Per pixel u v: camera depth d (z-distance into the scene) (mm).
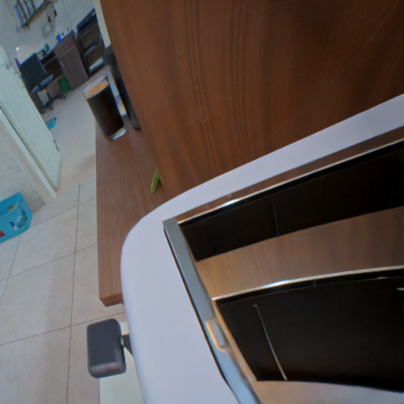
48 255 2132
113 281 419
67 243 2104
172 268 143
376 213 117
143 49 221
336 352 135
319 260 112
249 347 140
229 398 96
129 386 309
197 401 100
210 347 285
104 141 820
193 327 117
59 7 5572
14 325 1784
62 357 1416
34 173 2600
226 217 158
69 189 2745
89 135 3493
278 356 142
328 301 116
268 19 214
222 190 162
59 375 1355
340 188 146
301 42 222
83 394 1227
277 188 146
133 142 711
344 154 140
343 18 219
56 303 1711
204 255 176
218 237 167
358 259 108
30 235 2523
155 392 109
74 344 1430
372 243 110
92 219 2146
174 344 117
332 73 233
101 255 476
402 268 104
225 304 121
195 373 106
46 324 1635
